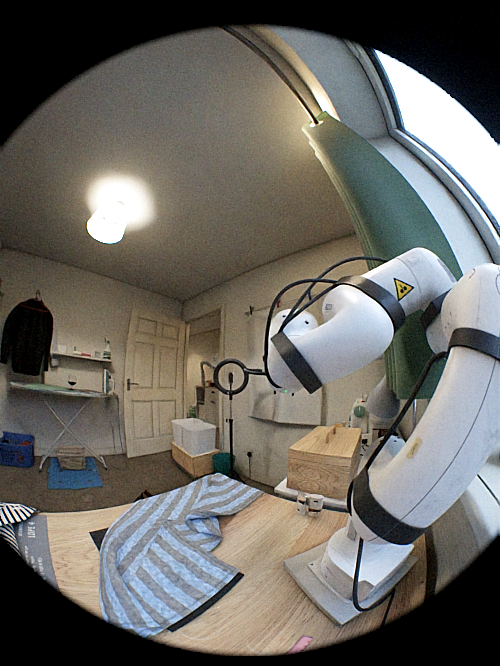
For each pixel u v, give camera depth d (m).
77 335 1.573
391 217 0.241
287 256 1.791
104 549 0.104
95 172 0.585
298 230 1.412
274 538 0.248
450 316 0.101
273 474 1.466
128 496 0.965
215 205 1.146
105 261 1.609
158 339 2.355
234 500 0.405
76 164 0.441
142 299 2.364
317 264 1.562
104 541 0.130
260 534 0.264
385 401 0.462
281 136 0.593
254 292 1.995
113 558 0.090
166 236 1.431
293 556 0.185
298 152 0.691
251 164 0.805
